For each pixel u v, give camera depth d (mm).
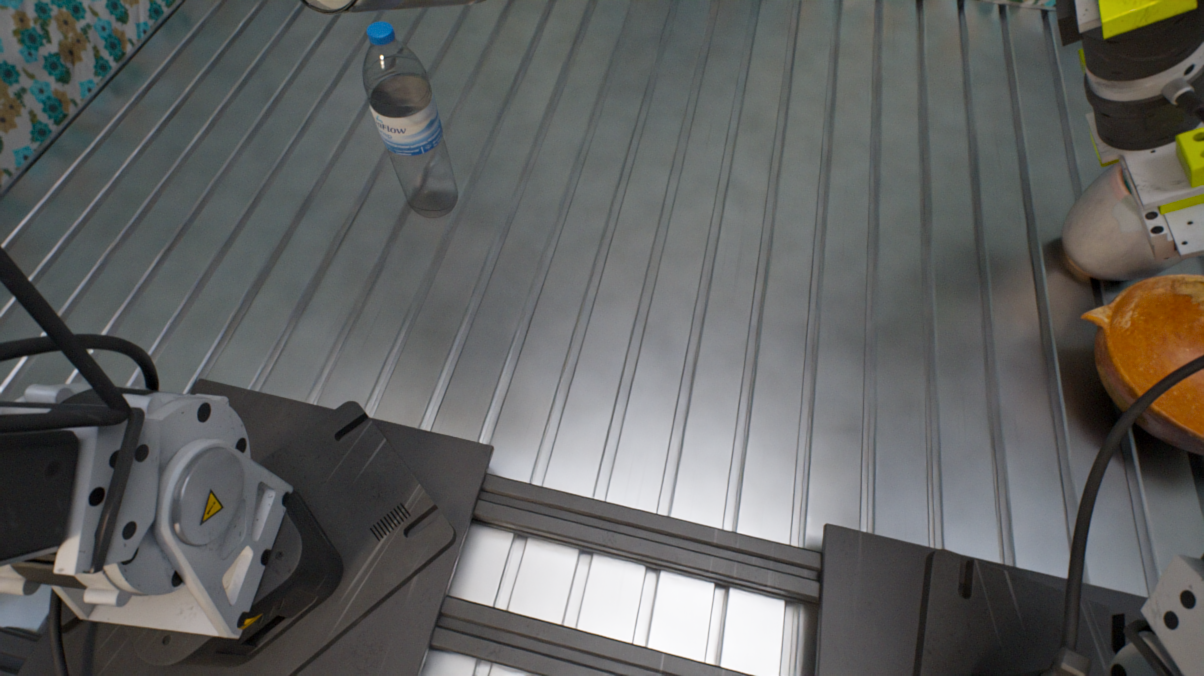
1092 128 450
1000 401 490
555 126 638
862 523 454
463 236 568
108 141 625
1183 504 450
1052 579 390
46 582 244
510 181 601
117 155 616
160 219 576
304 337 516
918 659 363
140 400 247
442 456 428
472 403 487
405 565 383
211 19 722
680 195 593
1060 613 371
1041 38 709
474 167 612
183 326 520
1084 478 459
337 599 374
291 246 562
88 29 640
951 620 369
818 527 441
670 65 685
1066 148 639
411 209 599
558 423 492
